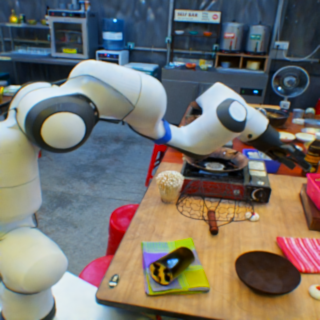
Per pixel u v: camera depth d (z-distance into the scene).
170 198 1.366
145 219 1.274
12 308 0.745
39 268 0.639
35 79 5.037
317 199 1.274
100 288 0.953
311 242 1.168
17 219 0.650
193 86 3.946
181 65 4.162
